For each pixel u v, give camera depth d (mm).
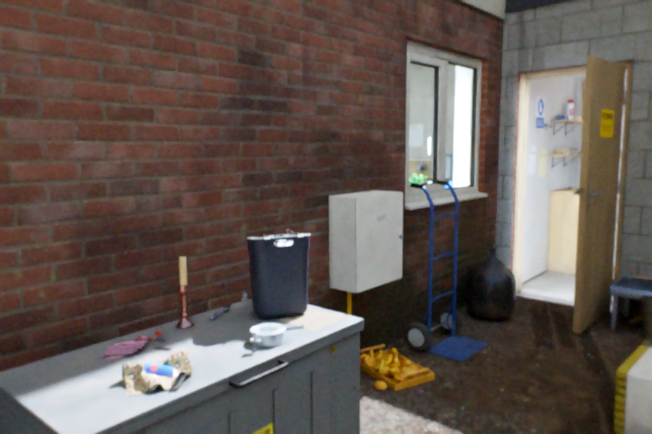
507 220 4912
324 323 2189
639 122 4146
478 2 4307
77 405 1520
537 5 4531
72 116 1965
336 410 2169
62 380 1686
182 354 1756
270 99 2704
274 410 1886
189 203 2376
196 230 2418
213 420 1685
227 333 2086
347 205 3015
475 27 4361
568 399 2908
